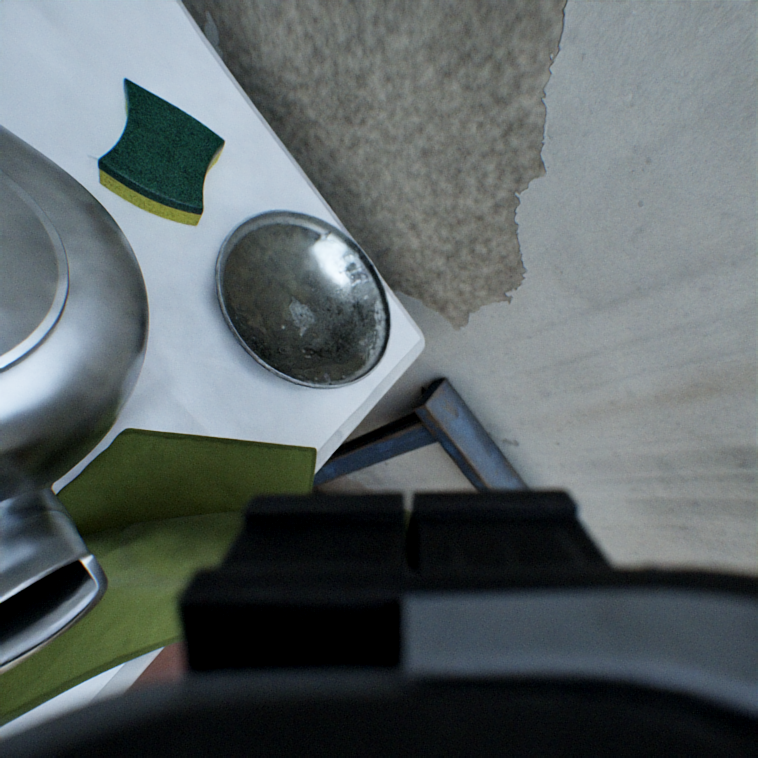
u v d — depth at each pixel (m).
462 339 0.514
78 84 0.322
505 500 0.062
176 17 0.387
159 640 0.259
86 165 0.307
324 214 0.437
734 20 0.263
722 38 0.266
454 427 0.557
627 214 0.333
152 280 0.315
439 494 0.065
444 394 0.561
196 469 0.301
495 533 0.058
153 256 0.320
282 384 0.360
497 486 0.581
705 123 0.282
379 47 0.358
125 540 0.208
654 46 0.276
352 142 0.430
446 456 0.696
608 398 0.452
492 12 0.304
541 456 0.568
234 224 0.369
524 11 0.296
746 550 0.479
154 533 0.203
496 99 0.334
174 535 0.196
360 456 0.665
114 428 0.277
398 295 0.528
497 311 0.461
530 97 0.320
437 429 0.552
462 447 0.557
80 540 0.143
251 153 0.399
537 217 0.375
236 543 0.057
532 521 0.060
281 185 0.411
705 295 0.339
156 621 0.257
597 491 0.550
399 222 0.459
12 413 0.163
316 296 0.402
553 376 0.474
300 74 0.413
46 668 0.237
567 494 0.064
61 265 0.172
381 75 0.371
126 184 0.300
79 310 0.182
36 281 0.164
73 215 0.191
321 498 0.064
